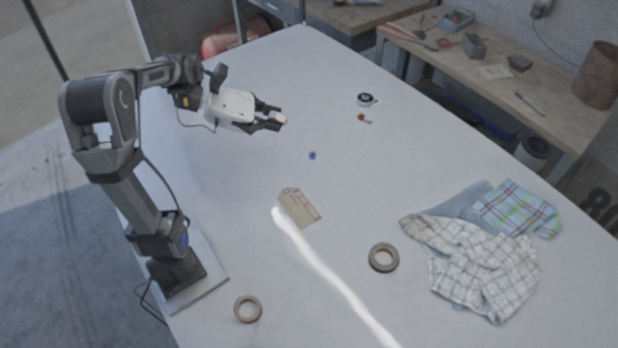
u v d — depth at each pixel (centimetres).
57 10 403.6
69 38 329.5
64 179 194.8
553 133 83.4
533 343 57.2
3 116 244.3
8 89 272.9
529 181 82.3
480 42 106.2
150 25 221.8
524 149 118.9
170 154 90.8
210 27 253.1
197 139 94.2
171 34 236.8
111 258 160.4
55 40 331.6
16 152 213.4
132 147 42.7
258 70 114.9
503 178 83.1
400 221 73.8
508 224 72.5
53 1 435.8
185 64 61.4
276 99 104.4
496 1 118.9
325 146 91.2
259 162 88.1
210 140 93.7
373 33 139.5
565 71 103.5
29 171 200.4
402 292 65.7
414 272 68.3
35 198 185.4
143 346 133.4
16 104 254.2
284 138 93.4
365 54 202.0
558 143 82.7
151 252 55.9
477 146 90.4
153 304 145.9
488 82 97.5
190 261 63.7
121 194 43.7
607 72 81.4
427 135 93.3
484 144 90.9
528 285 62.6
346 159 88.1
